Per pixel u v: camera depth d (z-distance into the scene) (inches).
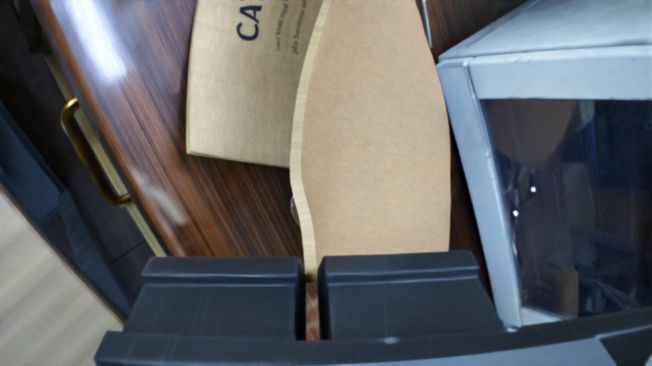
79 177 36.21
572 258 16.75
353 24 6.46
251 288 2.53
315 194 6.35
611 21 9.89
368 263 2.64
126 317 9.08
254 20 9.17
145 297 2.41
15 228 6.42
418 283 2.58
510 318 16.02
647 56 7.59
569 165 18.75
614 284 14.98
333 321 2.28
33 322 6.69
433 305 2.39
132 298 13.02
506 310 15.95
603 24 9.89
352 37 6.54
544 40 10.39
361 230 8.02
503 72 10.62
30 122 32.90
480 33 13.56
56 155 34.68
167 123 8.53
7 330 6.39
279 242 10.60
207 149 8.12
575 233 18.18
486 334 1.99
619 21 9.66
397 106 8.07
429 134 9.20
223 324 2.24
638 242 15.74
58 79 30.59
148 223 9.25
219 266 2.59
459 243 15.54
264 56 9.33
